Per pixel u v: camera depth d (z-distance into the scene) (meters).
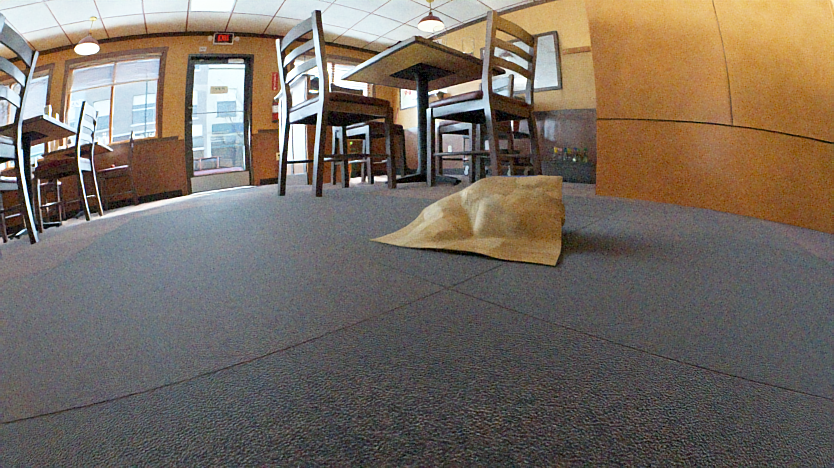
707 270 0.238
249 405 0.108
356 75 1.691
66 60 1.499
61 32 1.153
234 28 3.069
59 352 0.097
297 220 0.616
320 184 1.199
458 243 0.360
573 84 2.953
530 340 0.162
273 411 0.107
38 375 0.069
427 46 1.283
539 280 0.253
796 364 0.073
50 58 1.287
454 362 0.147
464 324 0.186
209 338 0.158
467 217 0.421
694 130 0.784
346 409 0.113
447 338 0.170
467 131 2.329
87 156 2.143
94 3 1.163
